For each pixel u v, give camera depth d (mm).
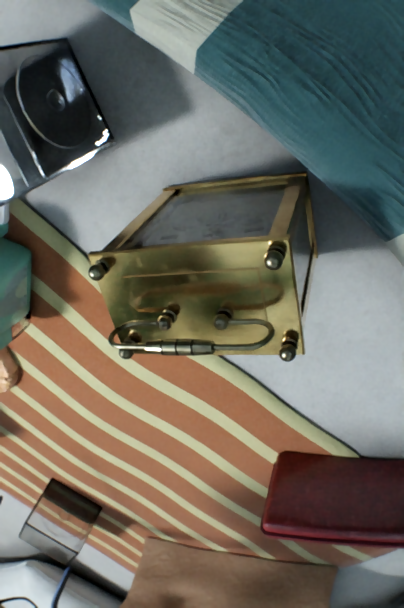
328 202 250
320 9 178
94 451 457
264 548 481
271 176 246
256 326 191
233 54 170
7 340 333
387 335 285
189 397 365
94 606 678
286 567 478
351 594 515
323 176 200
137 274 194
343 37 179
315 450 359
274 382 334
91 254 196
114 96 249
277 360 322
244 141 244
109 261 195
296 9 175
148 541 535
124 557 619
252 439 373
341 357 305
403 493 311
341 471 341
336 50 177
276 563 485
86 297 337
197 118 244
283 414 346
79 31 230
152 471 446
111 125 260
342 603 539
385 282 265
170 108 245
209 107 239
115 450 443
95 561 680
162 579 488
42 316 365
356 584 493
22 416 465
